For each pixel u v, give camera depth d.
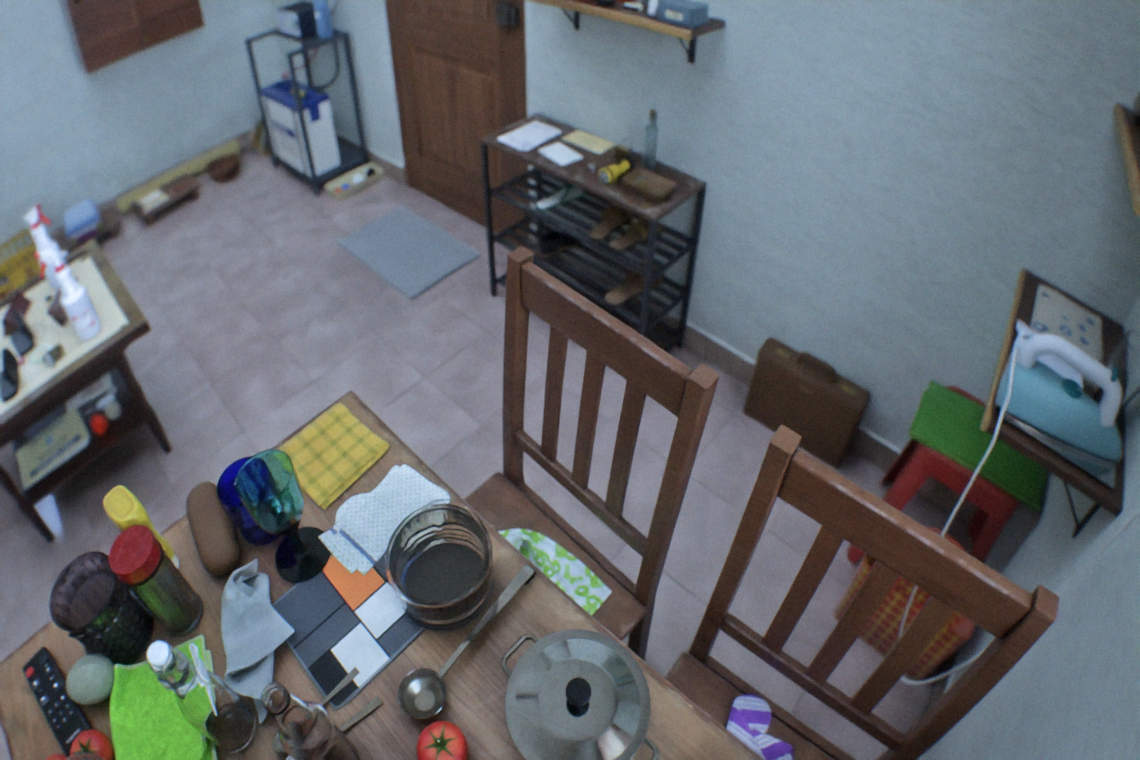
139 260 2.715
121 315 1.616
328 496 0.875
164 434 1.847
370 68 2.864
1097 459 0.843
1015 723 0.810
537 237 2.316
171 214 3.026
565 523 1.241
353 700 0.677
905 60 1.269
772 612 1.549
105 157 2.899
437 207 2.972
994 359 1.438
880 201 1.491
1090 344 1.066
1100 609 0.714
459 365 2.196
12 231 2.603
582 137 2.056
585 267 2.453
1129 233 1.048
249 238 2.814
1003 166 1.213
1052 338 0.845
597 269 2.168
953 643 1.227
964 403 1.438
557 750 0.581
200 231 2.881
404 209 2.943
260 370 2.169
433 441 1.953
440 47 2.433
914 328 1.582
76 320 1.483
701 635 0.988
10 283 2.455
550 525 1.213
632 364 0.898
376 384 2.126
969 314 1.441
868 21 1.286
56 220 2.798
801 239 1.722
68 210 2.762
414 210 2.957
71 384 1.430
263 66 3.455
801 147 1.583
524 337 1.099
